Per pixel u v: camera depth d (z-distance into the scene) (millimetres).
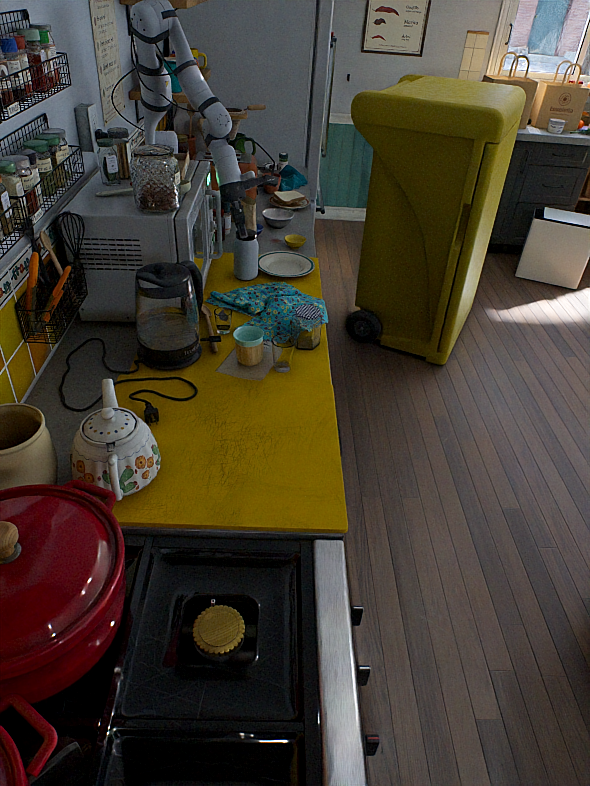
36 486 847
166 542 971
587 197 4203
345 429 2638
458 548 2126
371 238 2919
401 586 1978
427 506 2286
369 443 2570
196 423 1194
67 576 714
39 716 625
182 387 1291
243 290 1695
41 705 764
